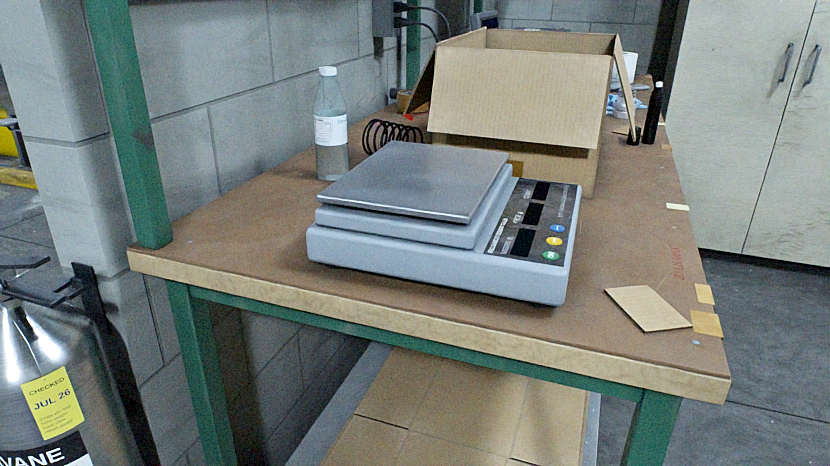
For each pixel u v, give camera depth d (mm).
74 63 669
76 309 754
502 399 1364
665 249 776
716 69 2224
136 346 844
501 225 698
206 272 728
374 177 737
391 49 1628
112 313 809
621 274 710
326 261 695
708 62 2224
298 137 1206
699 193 2445
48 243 2664
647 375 558
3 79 849
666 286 683
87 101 696
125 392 886
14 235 2742
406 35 1629
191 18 844
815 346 1955
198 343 848
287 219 861
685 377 544
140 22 754
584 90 862
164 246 772
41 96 676
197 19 857
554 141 884
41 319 689
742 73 2196
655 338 583
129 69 667
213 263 728
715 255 2593
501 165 791
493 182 738
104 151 733
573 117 871
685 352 561
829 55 2066
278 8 1057
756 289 2319
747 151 2306
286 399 1346
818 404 1683
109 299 797
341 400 1429
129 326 824
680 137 2378
